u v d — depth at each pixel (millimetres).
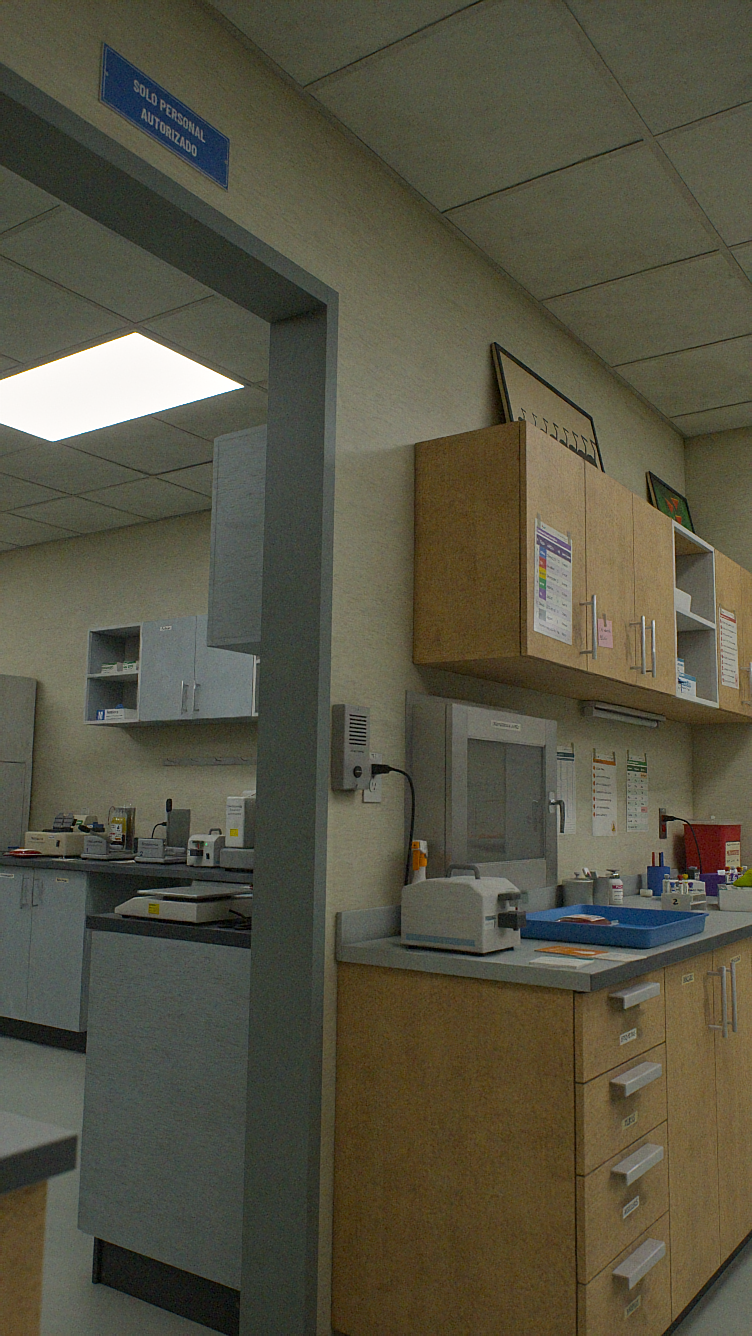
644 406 4170
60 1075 4574
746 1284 2666
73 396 4169
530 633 2463
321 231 2421
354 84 2352
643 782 3890
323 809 2268
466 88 2359
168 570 5934
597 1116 1985
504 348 3168
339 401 2437
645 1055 2204
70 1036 5052
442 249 2889
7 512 5906
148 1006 2619
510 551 2499
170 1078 2548
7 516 6004
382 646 2519
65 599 6431
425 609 2619
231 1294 2378
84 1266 2710
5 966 5289
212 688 5238
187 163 2057
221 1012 2480
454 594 2575
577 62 2270
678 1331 2421
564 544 2654
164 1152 2530
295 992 2219
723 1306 2546
